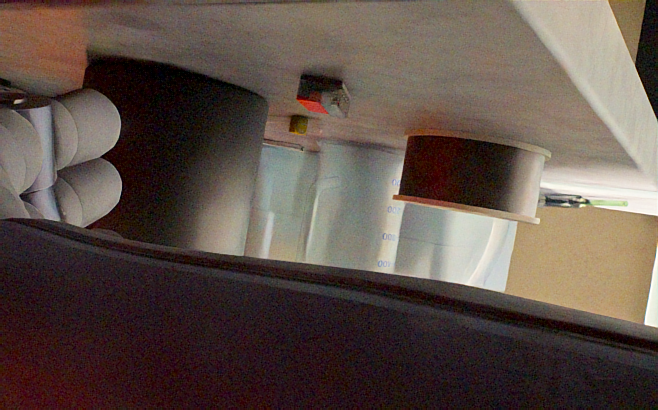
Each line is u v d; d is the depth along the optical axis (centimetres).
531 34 15.5
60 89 49.1
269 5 17.0
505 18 14.7
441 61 19.7
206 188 31.1
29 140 8.7
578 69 18.9
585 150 33.2
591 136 28.6
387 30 17.4
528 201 35.3
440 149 35.0
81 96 10.3
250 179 33.8
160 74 30.0
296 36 19.8
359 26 17.4
